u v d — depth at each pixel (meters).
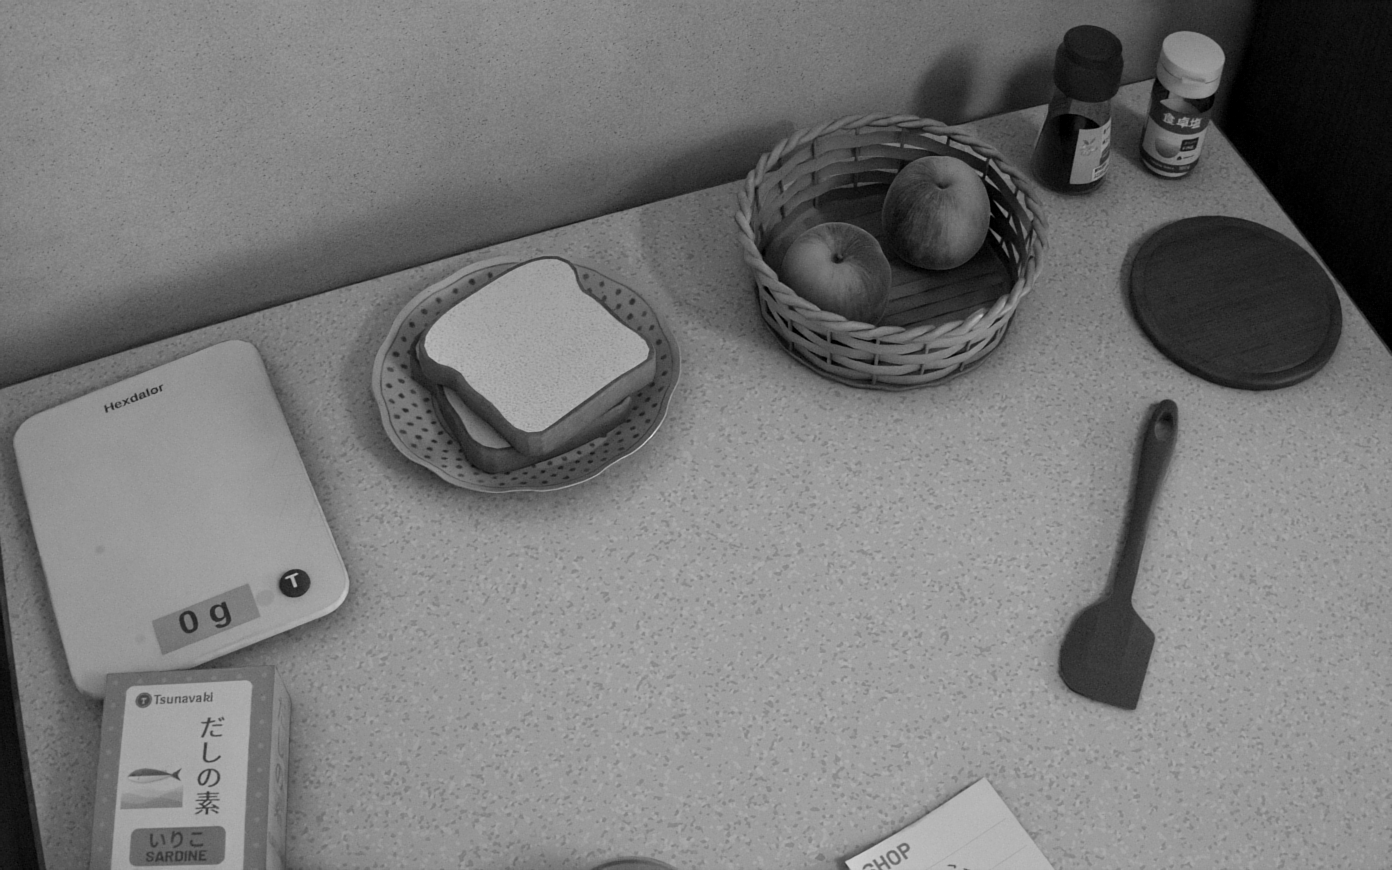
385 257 1.204
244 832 0.848
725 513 1.026
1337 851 0.871
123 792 0.862
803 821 0.898
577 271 1.123
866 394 1.083
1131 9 1.273
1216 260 1.141
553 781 0.915
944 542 1.010
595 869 0.825
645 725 0.937
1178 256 1.144
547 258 1.095
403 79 1.083
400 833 0.896
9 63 0.952
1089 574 0.993
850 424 1.068
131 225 1.091
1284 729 0.922
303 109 1.071
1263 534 1.008
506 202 1.206
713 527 1.020
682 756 0.924
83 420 1.055
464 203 1.191
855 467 1.046
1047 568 0.997
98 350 1.168
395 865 0.884
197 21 0.985
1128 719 0.931
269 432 1.046
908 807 0.901
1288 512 1.018
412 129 1.120
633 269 1.155
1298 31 1.254
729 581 0.996
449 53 1.080
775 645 0.968
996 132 1.239
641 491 1.038
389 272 1.218
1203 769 0.909
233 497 1.015
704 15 1.132
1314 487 1.029
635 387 1.045
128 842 0.843
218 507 1.010
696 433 1.065
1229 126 1.436
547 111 1.151
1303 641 0.959
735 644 0.969
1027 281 1.043
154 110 1.025
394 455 1.058
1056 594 0.985
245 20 0.999
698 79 1.178
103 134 1.023
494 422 1.025
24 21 0.934
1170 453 1.039
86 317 1.139
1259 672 0.947
